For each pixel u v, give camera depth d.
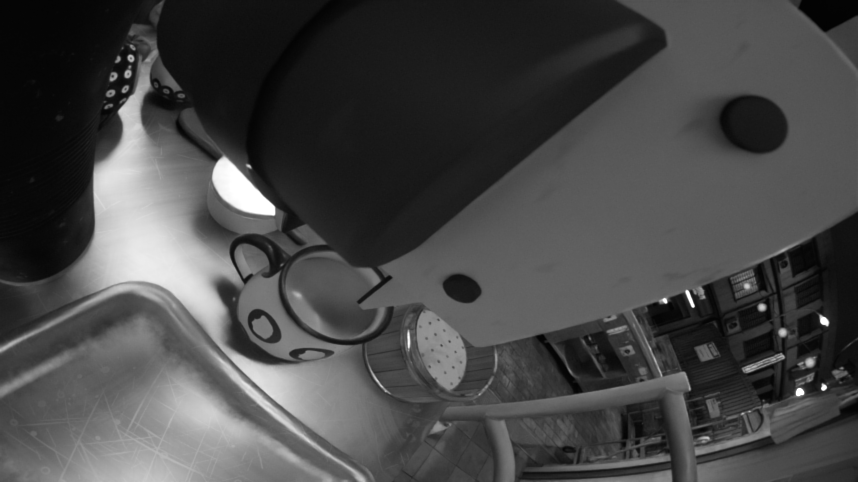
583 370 2.699
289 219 0.112
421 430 0.244
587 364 2.764
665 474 0.861
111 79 0.105
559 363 2.659
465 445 1.246
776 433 0.548
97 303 0.103
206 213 0.206
